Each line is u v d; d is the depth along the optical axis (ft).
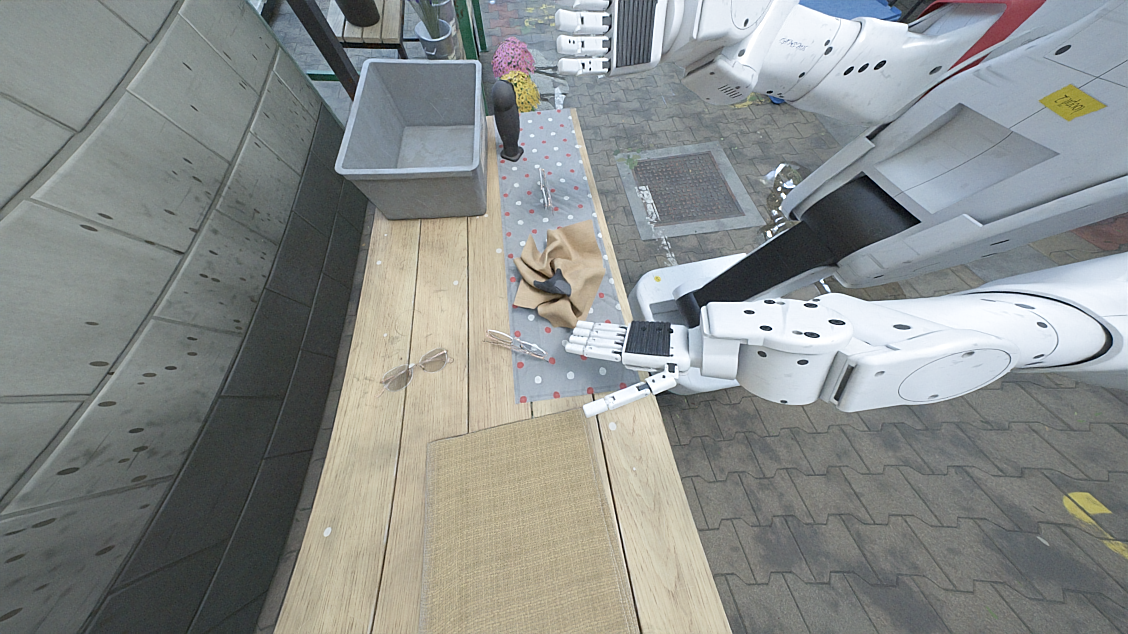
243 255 3.289
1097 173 1.117
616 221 5.543
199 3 3.516
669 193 5.851
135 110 2.788
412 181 1.857
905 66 1.353
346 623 1.282
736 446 3.848
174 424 2.662
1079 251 5.061
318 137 4.715
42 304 2.221
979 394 4.183
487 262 2.048
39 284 2.224
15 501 2.126
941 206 1.387
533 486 1.437
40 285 2.226
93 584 2.362
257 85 3.880
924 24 1.486
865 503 3.641
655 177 6.058
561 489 1.430
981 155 1.329
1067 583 3.491
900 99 1.403
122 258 2.520
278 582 3.380
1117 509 3.756
